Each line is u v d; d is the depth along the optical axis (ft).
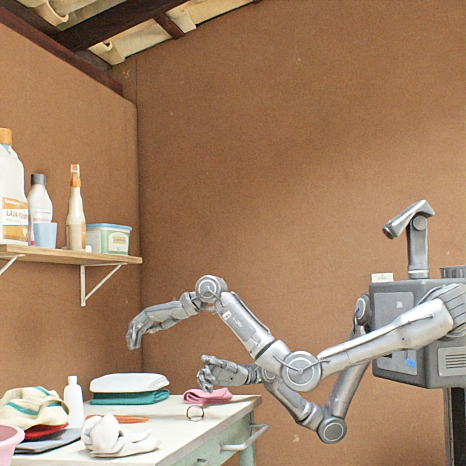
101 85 8.882
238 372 7.375
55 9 8.330
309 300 9.167
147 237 9.781
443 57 8.940
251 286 9.371
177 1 8.285
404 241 8.916
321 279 9.147
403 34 9.085
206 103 9.694
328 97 9.278
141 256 9.785
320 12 9.378
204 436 5.972
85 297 8.080
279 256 9.303
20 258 6.563
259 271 9.357
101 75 9.370
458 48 8.900
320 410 7.945
